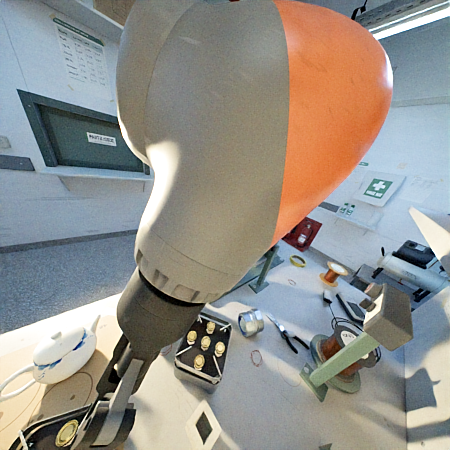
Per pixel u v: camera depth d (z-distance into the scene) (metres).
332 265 0.712
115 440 0.081
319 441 0.282
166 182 0.077
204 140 0.060
